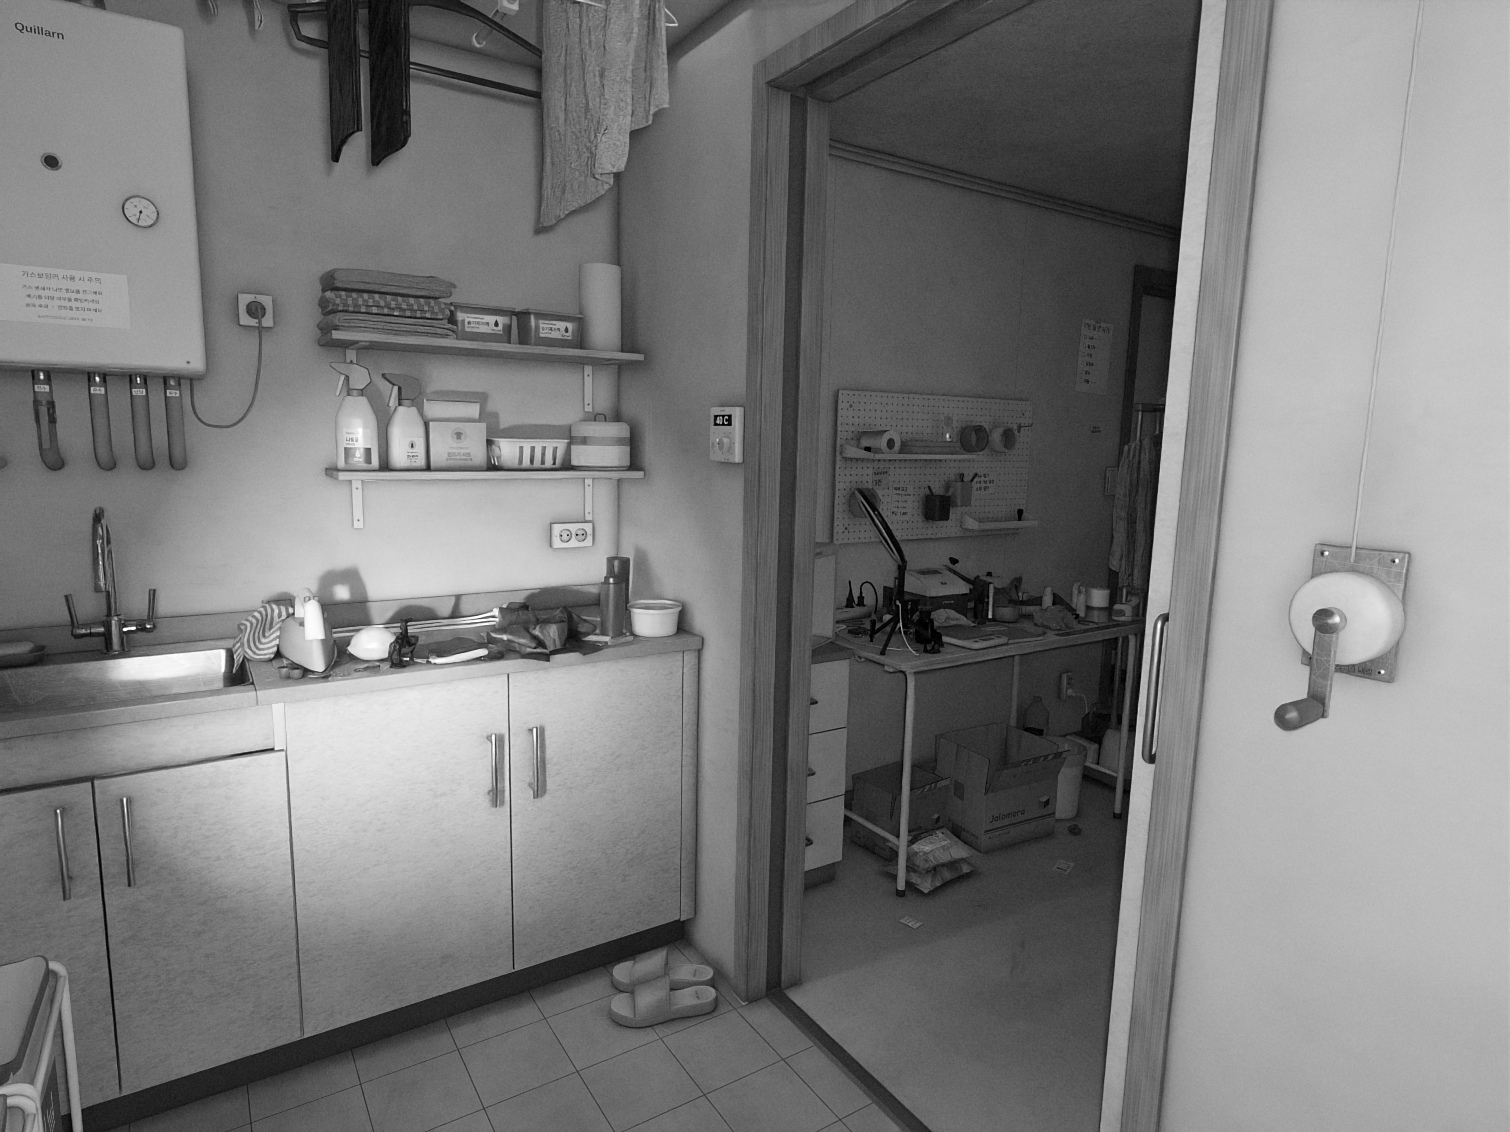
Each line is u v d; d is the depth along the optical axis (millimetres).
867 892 2633
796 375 1949
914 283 3072
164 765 1639
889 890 2648
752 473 1927
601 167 1009
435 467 2135
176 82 1675
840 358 2940
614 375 2508
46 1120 1140
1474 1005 884
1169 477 1183
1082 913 2542
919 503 3200
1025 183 3187
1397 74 891
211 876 1670
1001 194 3224
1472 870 878
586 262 2418
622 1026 2014
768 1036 1991
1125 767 3406
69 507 1873
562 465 2459
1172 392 1172
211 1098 1771
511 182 2280
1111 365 3729
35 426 1824
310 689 1701
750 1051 1941
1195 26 1966
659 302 2269
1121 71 2212
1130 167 2977
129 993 1622
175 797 1620
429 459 2134
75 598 1899
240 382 2012
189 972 1672
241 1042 1739
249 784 1684
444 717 1873
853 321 2948
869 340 2997
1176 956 1155
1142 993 1189
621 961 2262
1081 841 3002
